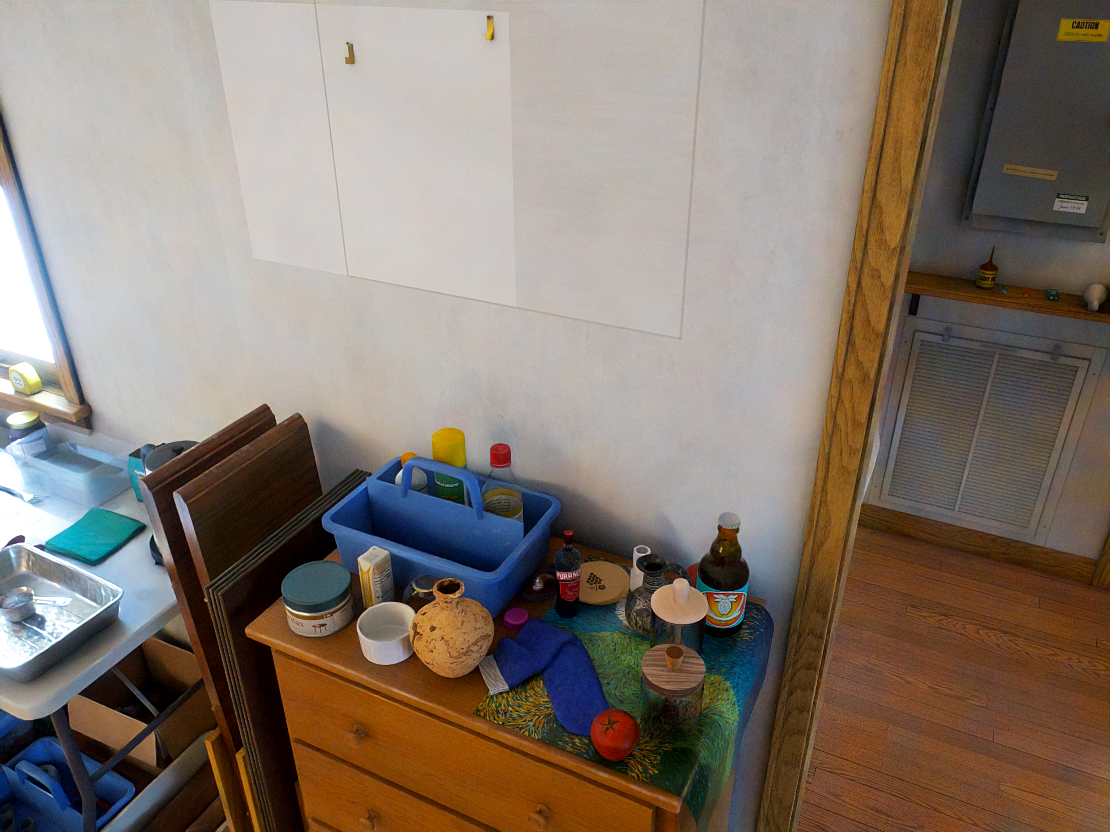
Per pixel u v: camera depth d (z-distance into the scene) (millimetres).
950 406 2829
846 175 1122
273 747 1609
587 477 1528
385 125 1400
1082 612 2757
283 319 1696
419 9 1287
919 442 2926
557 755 1177
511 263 1407
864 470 1332
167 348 1894
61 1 1595
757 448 1353
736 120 1154
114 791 2134
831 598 1396
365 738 1397
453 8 1262
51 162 1800
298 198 1546
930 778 2226
